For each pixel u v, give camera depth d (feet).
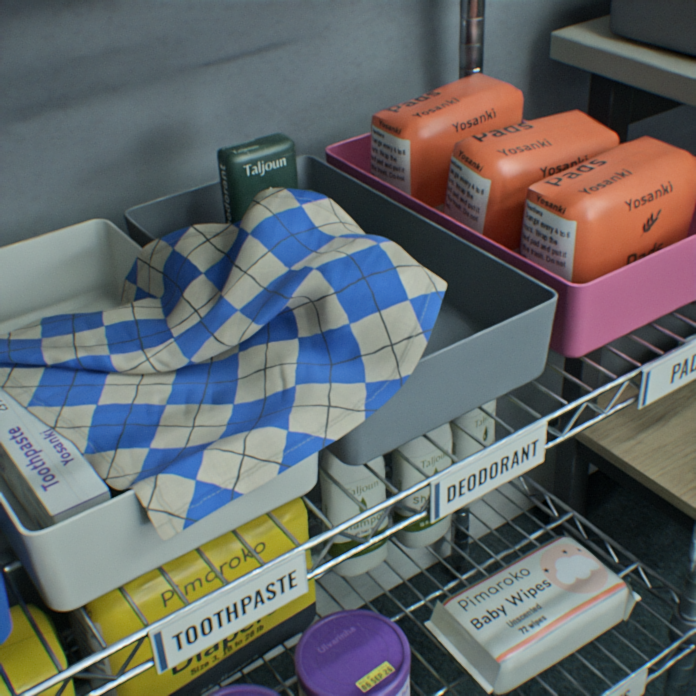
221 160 2.663
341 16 3.249
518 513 5.088
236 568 3.064
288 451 1.984
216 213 3.002
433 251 2.728
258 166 2.678
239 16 3.041
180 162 3.138
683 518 4.183
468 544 4.666
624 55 3.443
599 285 2.435
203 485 1.909
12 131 2.793
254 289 2.234
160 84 2.987
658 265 2.547
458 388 2.303
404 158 2.928
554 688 4.252
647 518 5.052
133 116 2.981
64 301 2.827
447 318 2.716
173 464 1.925
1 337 2.363
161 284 2.568
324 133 3.410
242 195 2.692
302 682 2.841
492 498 4.893
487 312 2.616
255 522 3.099
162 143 3.074
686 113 4.523
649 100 3.863
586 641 3.360
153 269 2.581
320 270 2.115
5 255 2.679
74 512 1.934
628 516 5.068
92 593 1.930
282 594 2.069
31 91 2.776
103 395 2.205
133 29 2.867
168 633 1.921
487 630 3.244
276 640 3.364
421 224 2.735
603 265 2.540
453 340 2.628
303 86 3.280
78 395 2.210
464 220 2.784
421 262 2.788
